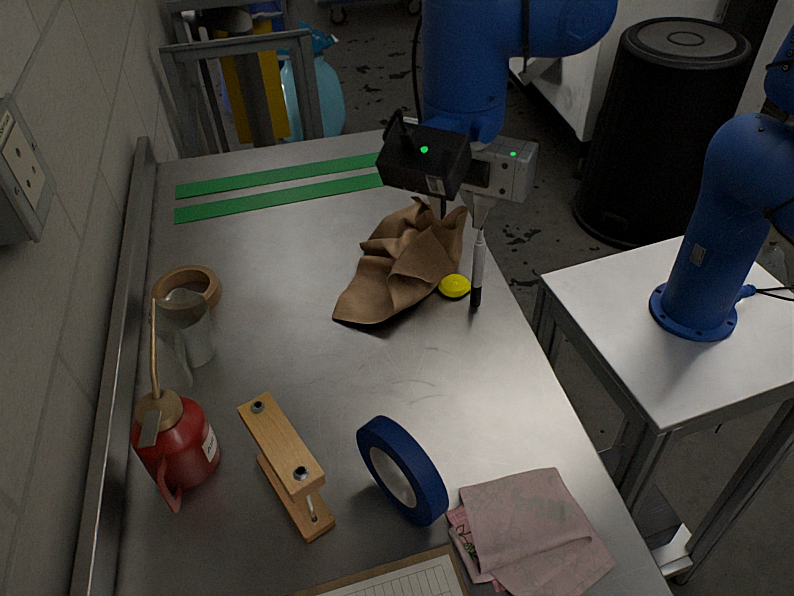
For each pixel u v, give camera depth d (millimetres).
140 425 671
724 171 736
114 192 1020
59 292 720
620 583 621
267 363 845
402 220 948
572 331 948
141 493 710
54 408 650
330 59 3648
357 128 3042
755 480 1085
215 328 896
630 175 2128
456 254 955
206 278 956
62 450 650
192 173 1200
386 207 1098
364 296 924
